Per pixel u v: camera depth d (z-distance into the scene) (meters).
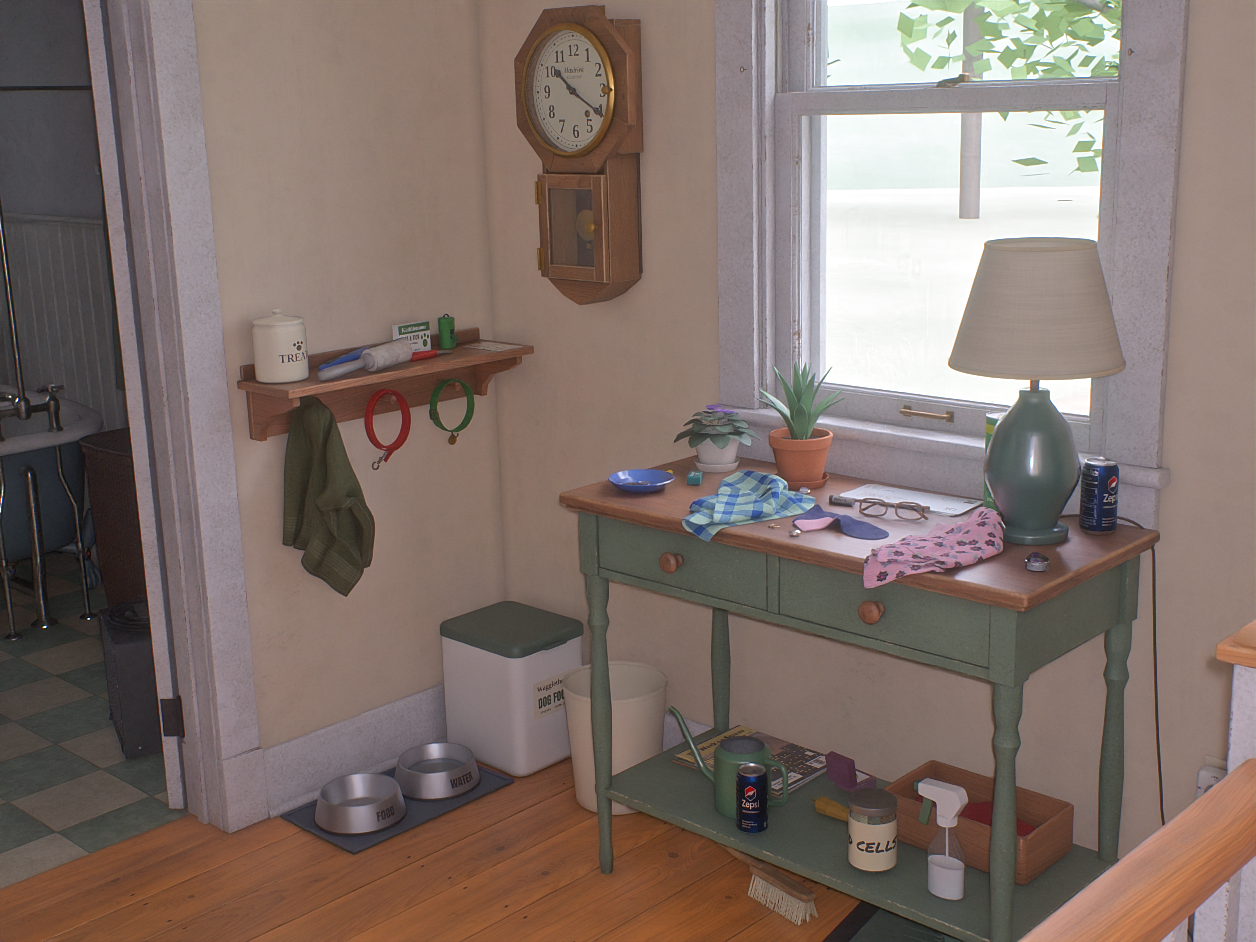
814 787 3.059
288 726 3.449
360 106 3.352
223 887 3.123
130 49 3.004
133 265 3.193
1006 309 2.412
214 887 3.124
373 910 3.016
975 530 2.521
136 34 2.986
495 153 3.597
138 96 3.024
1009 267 2.413
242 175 3.164
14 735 3.915
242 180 3.166
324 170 3.307
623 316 3.411
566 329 3.544
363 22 3.327
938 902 2.617
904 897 2.636
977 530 2.520
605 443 3.527
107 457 4.426
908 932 2.877
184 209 3.060
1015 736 2.395
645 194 3.297
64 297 5.164
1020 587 2.320
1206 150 2.458
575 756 3.394
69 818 3.447
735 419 3.058
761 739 3.263
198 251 3.095
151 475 3.276
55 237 5.126
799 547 2.567
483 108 3.595
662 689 3.356
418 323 3.491
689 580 2.798
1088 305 2.399
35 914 3.043
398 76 3.414
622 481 2.991
